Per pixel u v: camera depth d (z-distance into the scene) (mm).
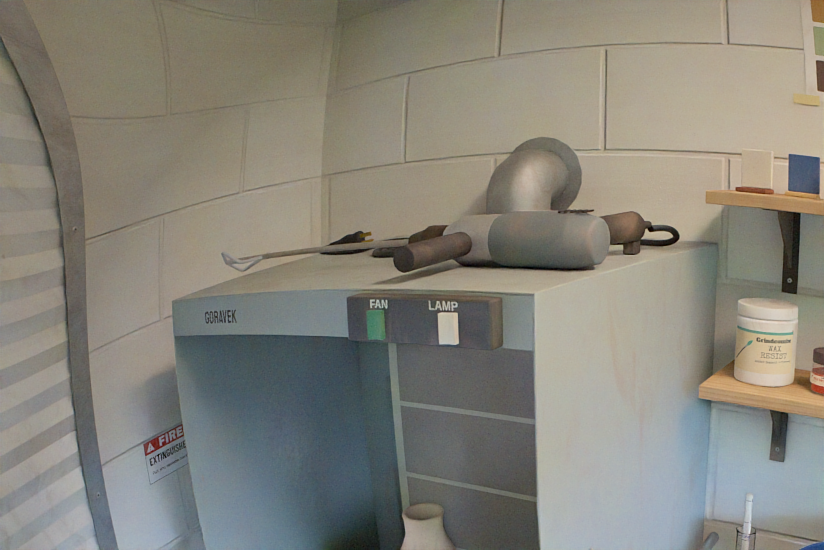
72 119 755
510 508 1288
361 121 1247
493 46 1083
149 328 1065
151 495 1169
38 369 811
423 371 1242
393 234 1336
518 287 705
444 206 1269
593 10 988
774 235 1075
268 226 1259
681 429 1122
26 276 732
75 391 888
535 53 1066
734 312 1156
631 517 1010
